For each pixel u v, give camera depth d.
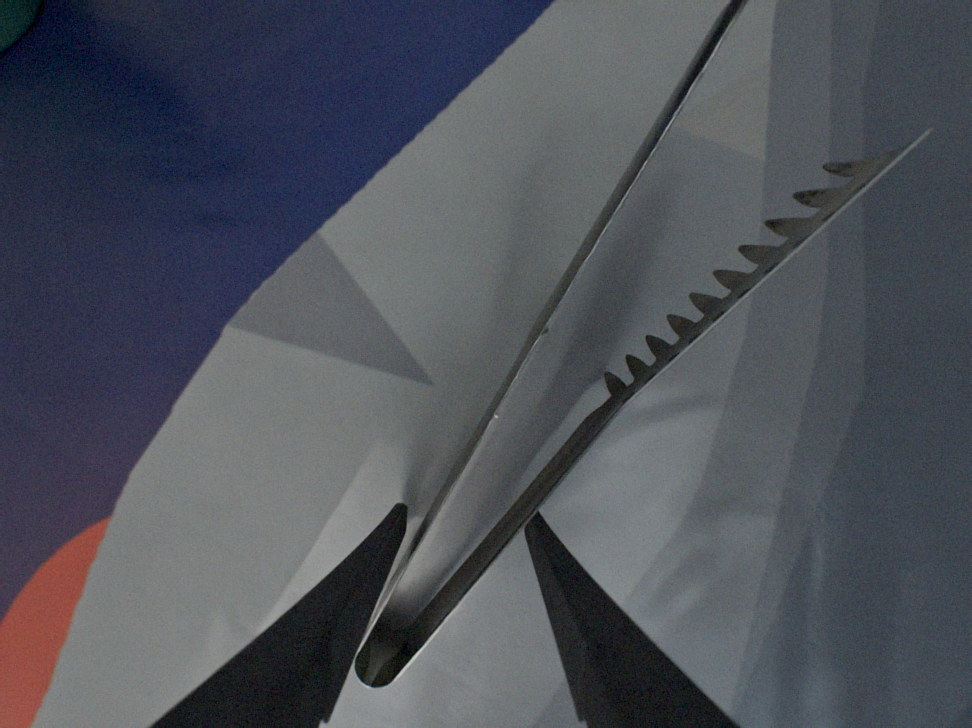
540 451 0.149
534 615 0.144
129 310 0.144
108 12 0.153
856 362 0.161
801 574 0.152
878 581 0.154
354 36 0.159
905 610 0.153
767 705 0.147
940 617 0.154
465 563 0.139
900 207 0.169
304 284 0.149
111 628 0.134
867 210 0.168
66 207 0.146
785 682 0.148
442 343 0.151
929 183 0.171
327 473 0.144
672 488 0.151
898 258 0.167
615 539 0.148
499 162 0.159
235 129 0.153
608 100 0.164
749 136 0.167
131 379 0.142
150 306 0.145
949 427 0.161
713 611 0.148
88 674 0.133
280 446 0.143
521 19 0.165
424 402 0.148
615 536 0.148
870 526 0.155
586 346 0.154
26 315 0.141
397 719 0.138
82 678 0.132
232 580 0.138
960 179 0.172
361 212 0.153
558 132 0.161
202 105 0.152
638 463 0.151
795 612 0.150
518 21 0.165
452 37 0.162
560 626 0.082
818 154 0.168
